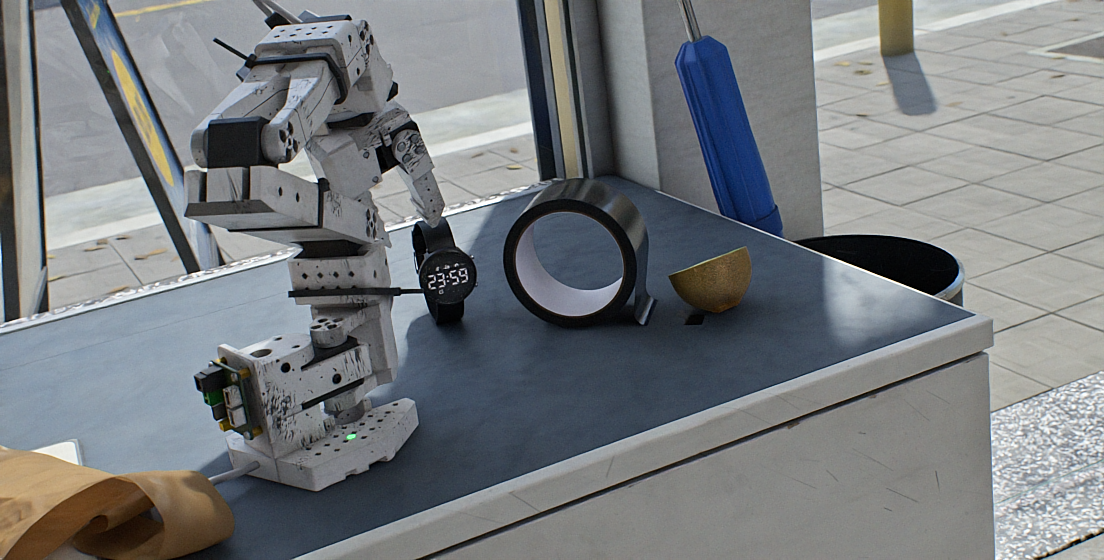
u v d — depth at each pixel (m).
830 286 0.981
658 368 0.885
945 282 1.244
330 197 0.767
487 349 0.950
